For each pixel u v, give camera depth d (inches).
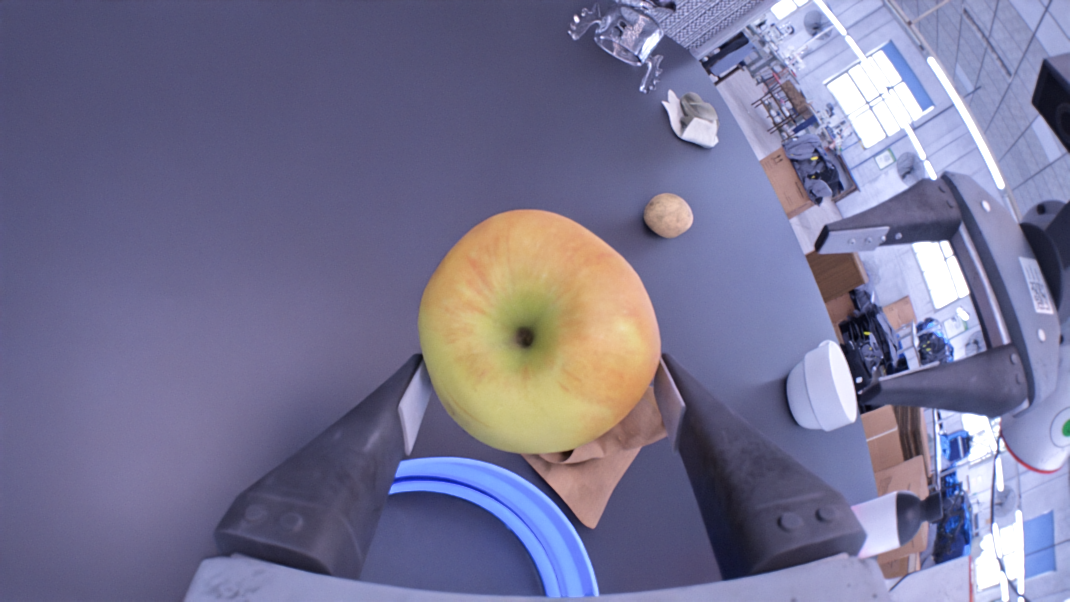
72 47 6.66
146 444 6.12
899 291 320.05
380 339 10.29
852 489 27.40
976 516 229.48
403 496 8.97
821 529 2.63
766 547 2.65
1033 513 193.34
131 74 7.93
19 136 5.39
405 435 4.79
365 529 3.46
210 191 8.78
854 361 108.01
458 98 15.54
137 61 8.11
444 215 12.99
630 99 25.48
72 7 6.69
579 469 12.05
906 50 281.16
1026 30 86.39
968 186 5.78
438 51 16.01
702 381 18.07
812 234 210.88
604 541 11.78
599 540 11.69
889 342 115.84
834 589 2.00
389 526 8.45
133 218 7.32
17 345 4.70
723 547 3.15
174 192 8.16
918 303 306.62
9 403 4.24
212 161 9.02
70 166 6.38
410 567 8.24
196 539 6.02
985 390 4.23
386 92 13.47
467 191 13.95
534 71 19.76
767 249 30.92
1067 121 3.43
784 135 294.73
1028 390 4.09
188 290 7.78
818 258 119.10
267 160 10.03
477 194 14.17
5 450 3.88
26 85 5.58
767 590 2.12
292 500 3.12
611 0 34.15
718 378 19.02
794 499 2.98
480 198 14.18
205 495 6.52
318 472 3.49
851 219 5.96
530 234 4.93
